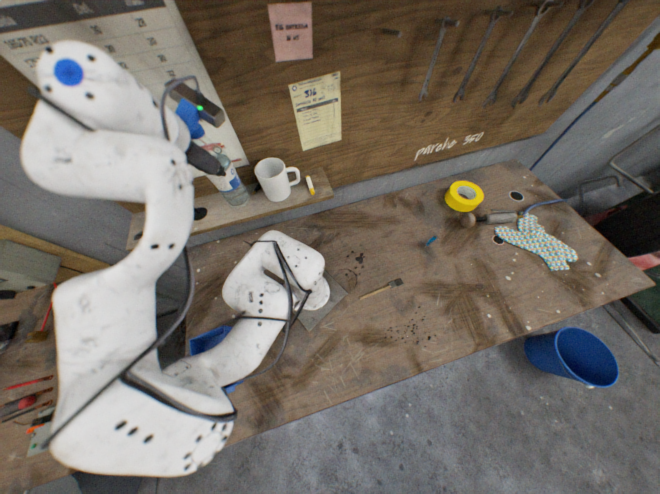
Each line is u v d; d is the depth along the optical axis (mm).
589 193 1906
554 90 621
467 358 1332
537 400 1214
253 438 1192
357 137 606
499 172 952
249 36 358
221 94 418
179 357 1233
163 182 210
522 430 1155
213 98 420
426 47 455
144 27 315
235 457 1157
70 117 190
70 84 188
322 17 365
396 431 1178
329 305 686
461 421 1186
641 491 1025
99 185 204
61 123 194
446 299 693
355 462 1125
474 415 1196
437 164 868
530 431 1152
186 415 235
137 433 200
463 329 647
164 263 240
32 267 582
